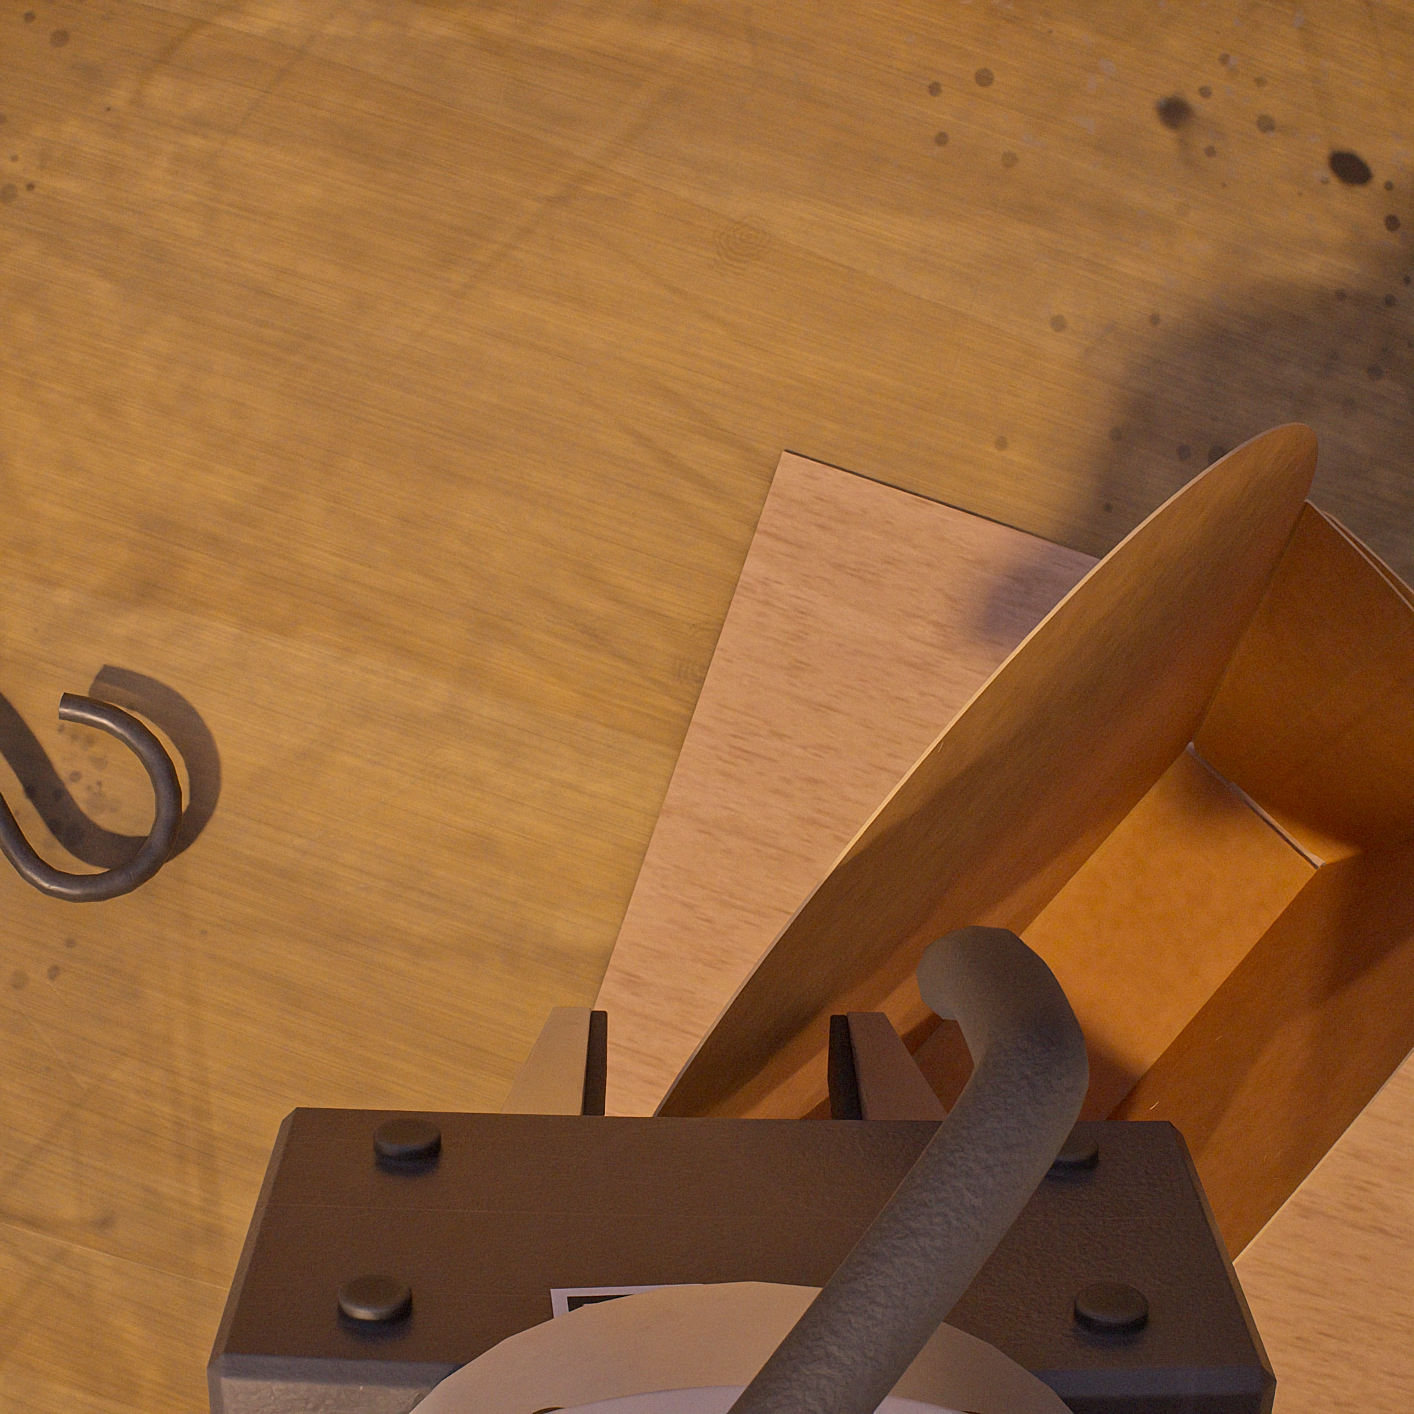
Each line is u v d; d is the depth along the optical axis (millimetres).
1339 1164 380
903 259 414
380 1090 375
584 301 408
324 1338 187
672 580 397
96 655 388
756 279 411
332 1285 195
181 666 389
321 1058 375
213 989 377
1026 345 411
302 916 380
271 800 385
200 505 395
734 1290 179
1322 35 431
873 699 394
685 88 419
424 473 399
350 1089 375
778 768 390
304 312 404
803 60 422
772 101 419
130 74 413
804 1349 83
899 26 425
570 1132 222
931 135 420
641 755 390
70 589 391
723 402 405
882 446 405
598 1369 171
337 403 401
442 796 386
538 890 384
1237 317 415
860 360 409
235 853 382
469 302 407
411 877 383
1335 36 431
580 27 420
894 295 412
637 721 391
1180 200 420
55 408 398
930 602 398
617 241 411
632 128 416
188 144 411
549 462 401
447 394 402
